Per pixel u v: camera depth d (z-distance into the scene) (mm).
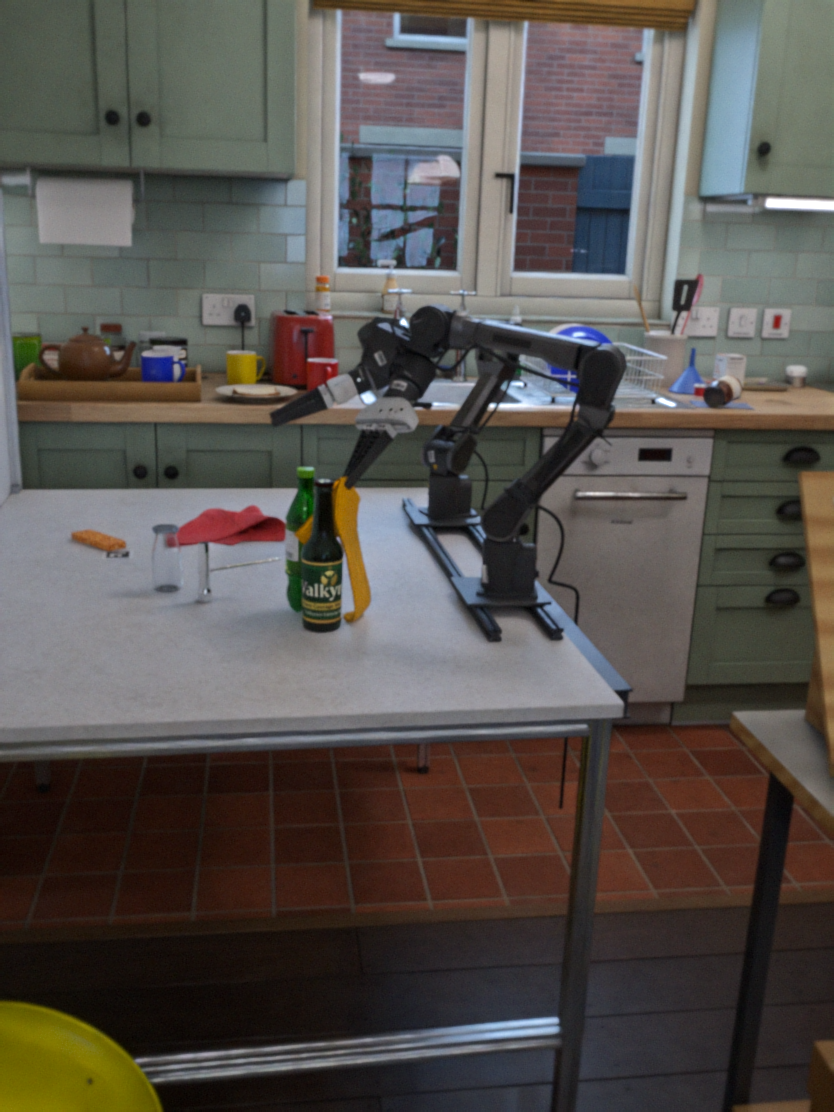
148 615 1696
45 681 1440
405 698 1427
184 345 2929
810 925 2216
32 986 1961
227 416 2594
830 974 2069
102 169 2850
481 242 3272
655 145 3265
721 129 3029
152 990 1962
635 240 3350
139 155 2681
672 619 2932
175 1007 1922
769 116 2852
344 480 1646
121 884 2272
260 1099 1725
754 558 2933
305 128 3014
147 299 3082
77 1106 1251
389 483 2734
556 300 3351
